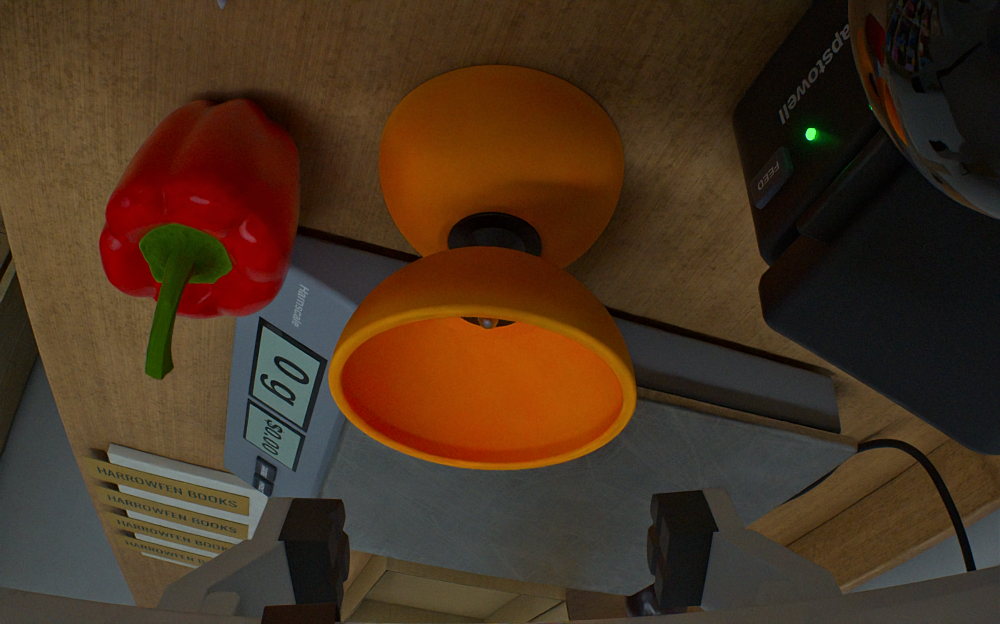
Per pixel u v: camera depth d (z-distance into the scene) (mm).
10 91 332
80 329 500
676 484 471
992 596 97
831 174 239
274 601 137
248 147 297
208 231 284
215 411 574
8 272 1381
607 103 326
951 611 96
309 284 385
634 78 314
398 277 265
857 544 611
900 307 233
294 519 144
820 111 248
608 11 289
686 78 311
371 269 397
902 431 529
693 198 366
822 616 100
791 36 275
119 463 649
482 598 884
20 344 1498
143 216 279
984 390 244
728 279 411
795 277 247
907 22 78
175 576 972
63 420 621
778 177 261
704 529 138
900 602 100
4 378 1433
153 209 279
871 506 607
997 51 70
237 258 295
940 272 218
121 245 295
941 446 541
